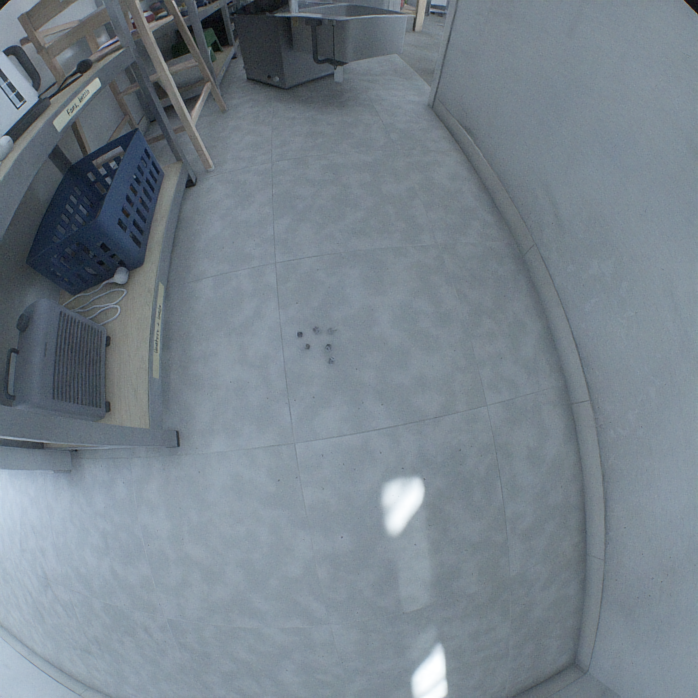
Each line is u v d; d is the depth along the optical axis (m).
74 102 0.209
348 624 0.485
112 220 0.454
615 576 0.383
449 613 0.489
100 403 0.462
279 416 0.616
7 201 0.151
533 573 0.507
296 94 0.998
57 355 0.365
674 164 0.193
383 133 0.893
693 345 0.256
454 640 0.463
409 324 0.677
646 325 0.367
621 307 0.429
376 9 0.650
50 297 0.549
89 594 0.443
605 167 0.356
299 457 0.594
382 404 0.626
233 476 0.578
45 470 0.476
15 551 0.427
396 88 1.031
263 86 1.043
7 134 0.149
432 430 0.612
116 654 0.383
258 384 0.634
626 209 0.346
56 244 0.397
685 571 0.184
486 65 0.540
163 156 0.883
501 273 0.725
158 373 0.560
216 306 0.685
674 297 0.286
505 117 0.592
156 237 0.621
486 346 0.666
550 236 0.607
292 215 0.764
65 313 0.393
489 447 0.601
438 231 0.757
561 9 0.185
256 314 0.680
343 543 0.544
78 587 0.444
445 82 0.793
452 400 0.630
